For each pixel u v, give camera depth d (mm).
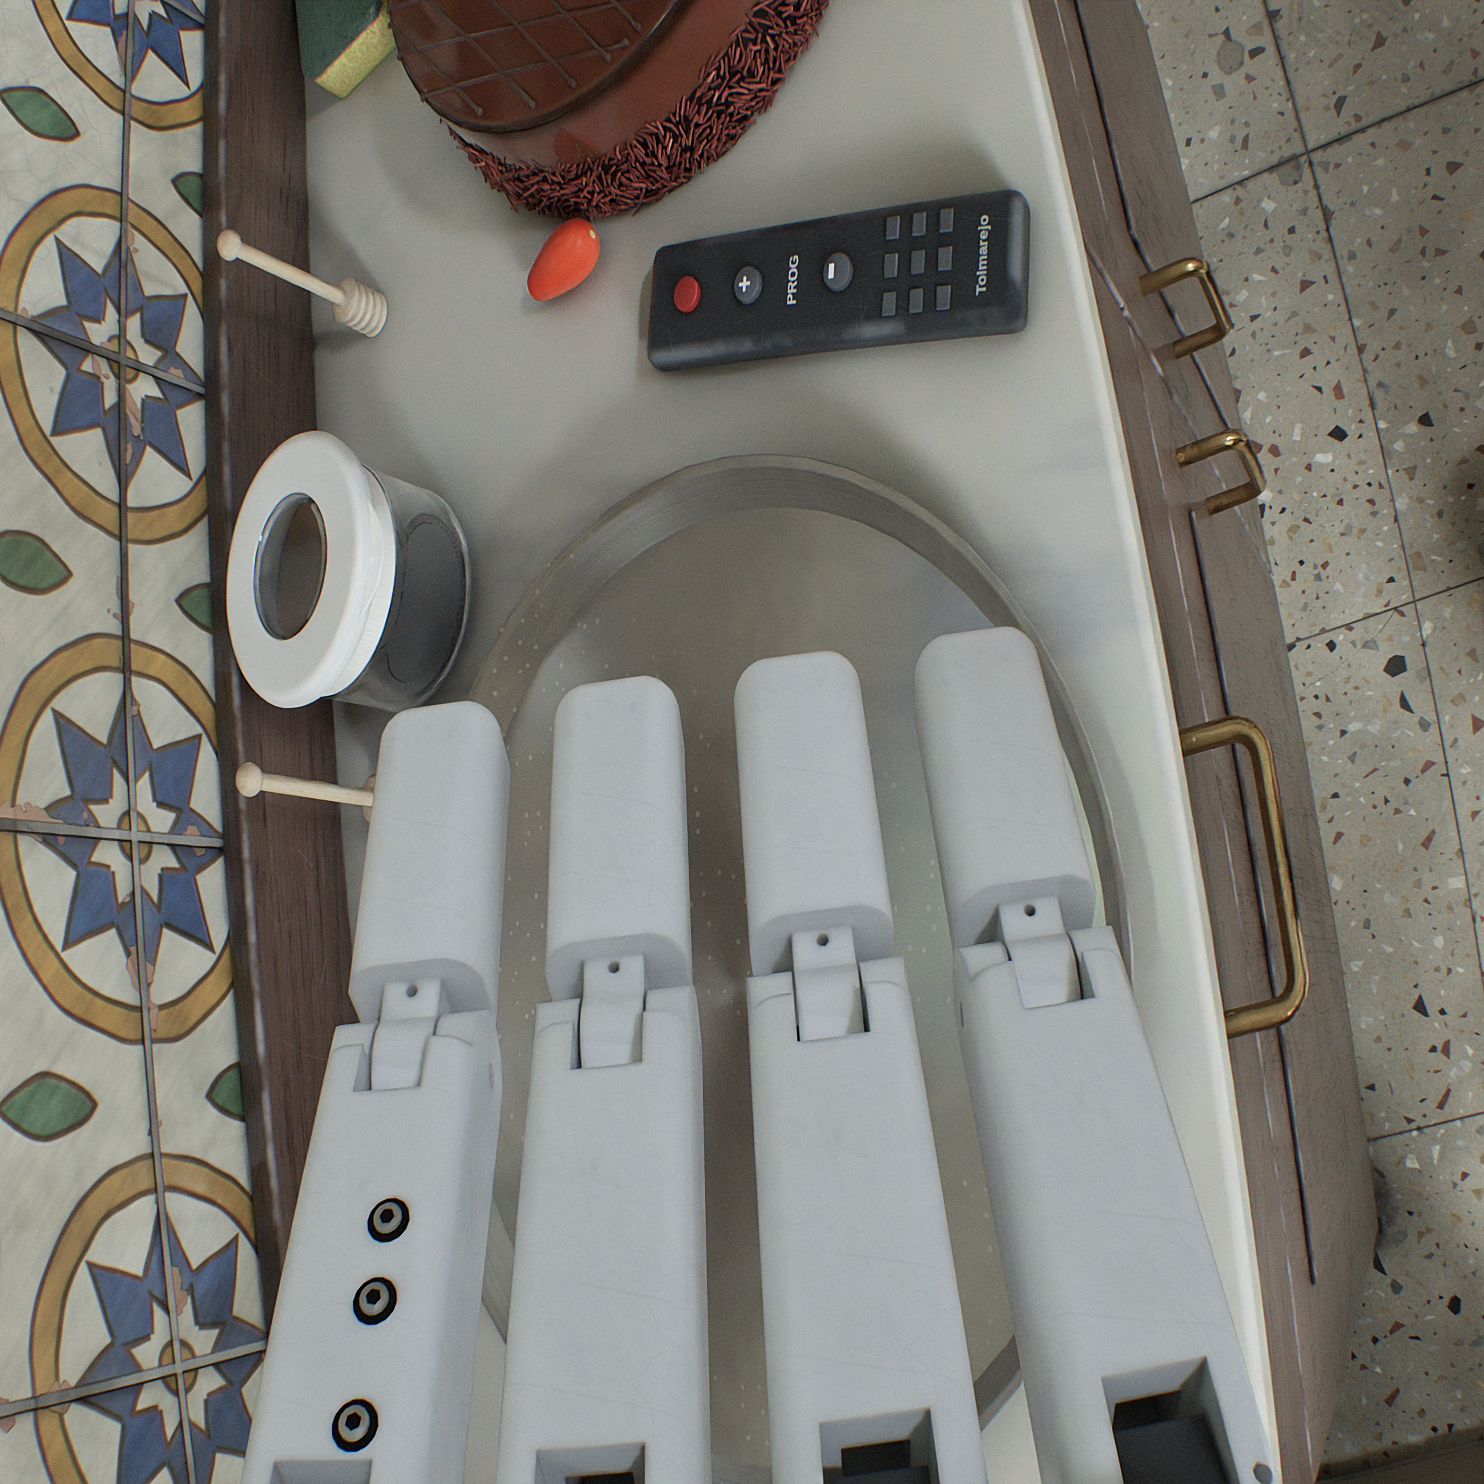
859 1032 115
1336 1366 716
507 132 575
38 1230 505
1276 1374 533
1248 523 1069
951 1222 488
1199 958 452
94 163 628
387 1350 92
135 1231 548
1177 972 455
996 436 506
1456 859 1156
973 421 511
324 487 580
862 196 544
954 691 134
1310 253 1265
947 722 132
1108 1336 87
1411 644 1192
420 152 693
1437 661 1178
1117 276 678
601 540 583
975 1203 484
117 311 630
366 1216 101
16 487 561
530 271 617
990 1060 108
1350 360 1238
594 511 608
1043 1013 109
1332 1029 929
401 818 131
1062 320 494
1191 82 1341
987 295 493
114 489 613
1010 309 489
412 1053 116
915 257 509
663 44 536
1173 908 457
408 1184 103
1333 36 1259
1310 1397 611
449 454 661
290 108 737
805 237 538
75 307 606
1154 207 892
